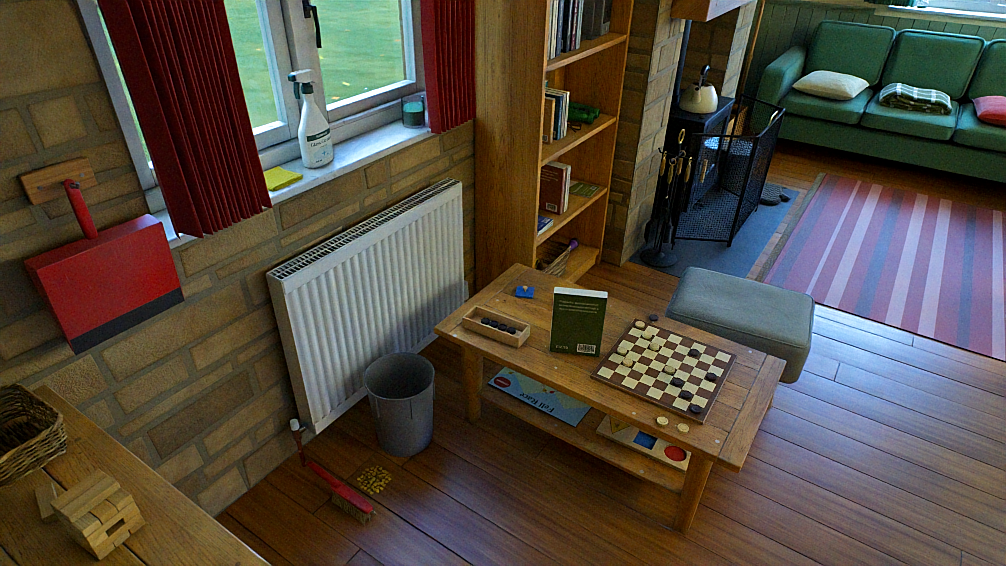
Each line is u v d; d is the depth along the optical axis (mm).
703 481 1690
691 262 3158
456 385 2364
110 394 1446
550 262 2963
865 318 2788
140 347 1468
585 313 1792
